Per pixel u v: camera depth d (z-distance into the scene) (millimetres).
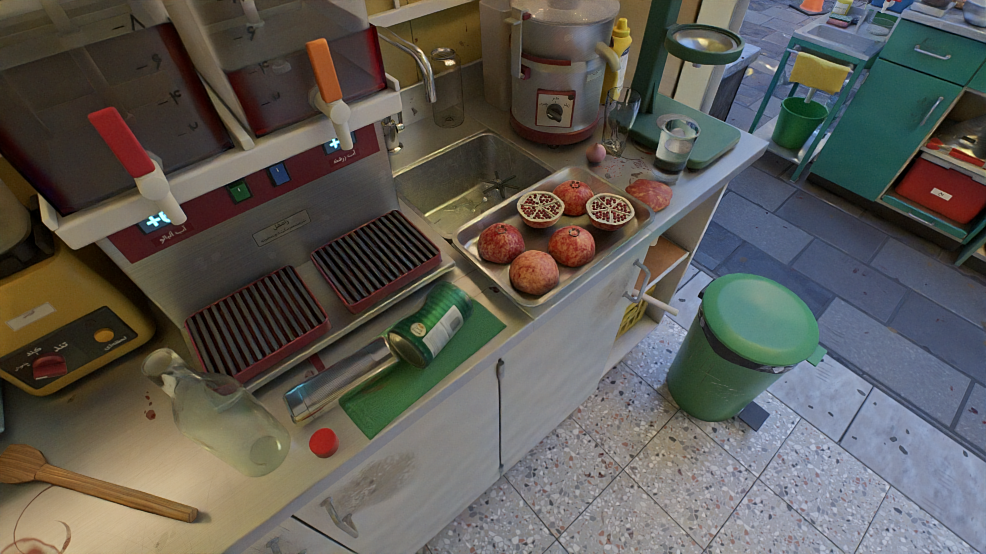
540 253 715
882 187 1993
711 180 894
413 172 951
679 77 1233
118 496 496
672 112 1015
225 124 509
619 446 1421
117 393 603
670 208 839
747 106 2832
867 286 1833
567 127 927
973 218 1912
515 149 983
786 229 2069
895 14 1810
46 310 536
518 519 1285
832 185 2224
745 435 1433
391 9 867
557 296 705
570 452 1411
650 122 988
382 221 769
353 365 599
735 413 1424
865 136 1947
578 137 965
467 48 1046
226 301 653
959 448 1378
